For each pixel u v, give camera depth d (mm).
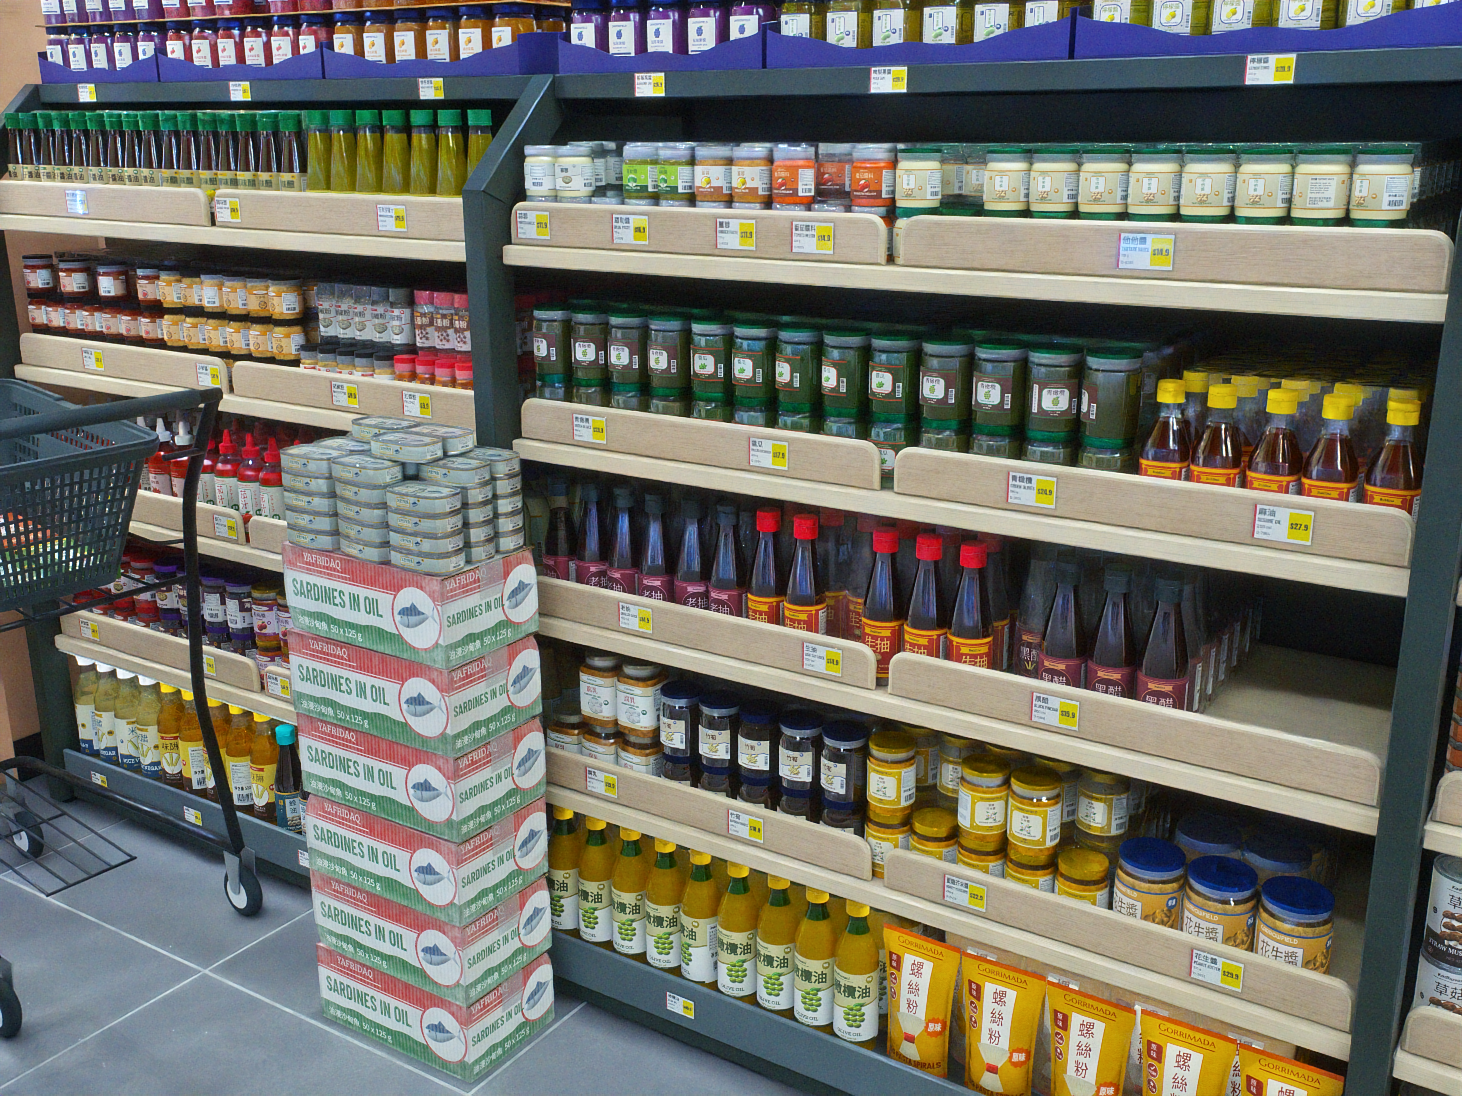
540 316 2159
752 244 1898
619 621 2185
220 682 2790
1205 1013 1789
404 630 2064
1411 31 1541
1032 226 1684
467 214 2094
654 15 2052
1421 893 2020
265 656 2724
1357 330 1964
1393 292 1490
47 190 2712
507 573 2113
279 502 2613
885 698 1940
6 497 2236
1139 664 1774
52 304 2828
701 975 2261
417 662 2070
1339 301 1510
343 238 2296
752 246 1898
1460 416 1442
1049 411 1748
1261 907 1778
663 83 2057
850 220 1812
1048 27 1747
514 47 2196
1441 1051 1654
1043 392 1746
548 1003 2363
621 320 2074
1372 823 1620
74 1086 2233
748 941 2204
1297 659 2071
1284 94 1945
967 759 1967
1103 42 1716
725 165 1933
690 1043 2290
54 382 2827
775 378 1985
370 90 2371
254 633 2765
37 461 2237
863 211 1821
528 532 2390
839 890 2058
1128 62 1700
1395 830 1574
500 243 2118
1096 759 1787
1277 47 1615
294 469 2114
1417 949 1886
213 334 2580
